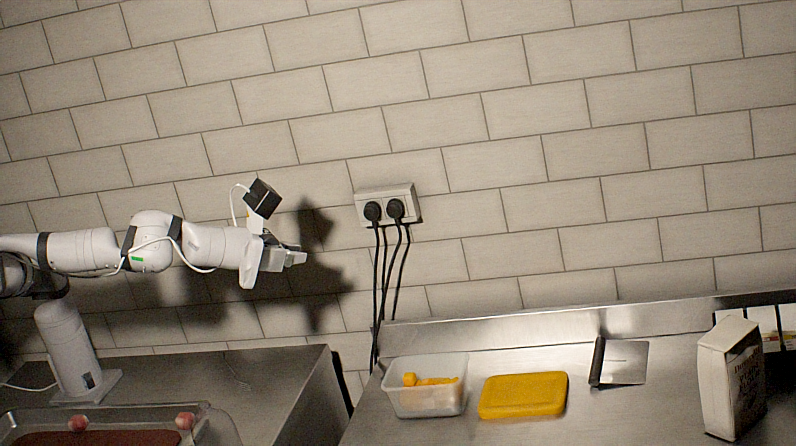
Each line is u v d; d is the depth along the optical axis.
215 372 2.060
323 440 2.012
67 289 1.977
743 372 1.602
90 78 2.011
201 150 2.038
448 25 1.851
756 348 1.622
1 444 1.916
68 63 2.005
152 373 2.103
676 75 1.822
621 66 1.832
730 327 1.624
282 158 2.016
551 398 1.840
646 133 1.876
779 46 1.770
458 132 1.934
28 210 2.172
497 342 2.053
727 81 1.811
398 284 2.093
